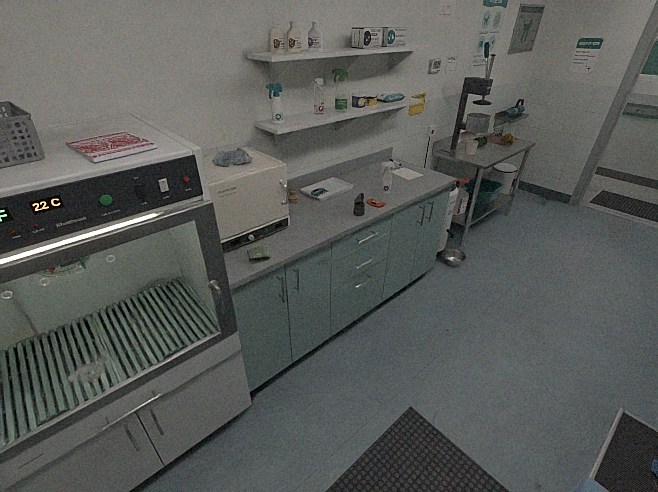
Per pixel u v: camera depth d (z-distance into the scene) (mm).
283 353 1930
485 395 1973
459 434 1787
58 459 1186
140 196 989
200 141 1695
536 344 2283
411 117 2726
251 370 1803
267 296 1645
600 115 3512
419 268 2657
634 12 3075
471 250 3211
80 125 1269
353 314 2273
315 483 1598
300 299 1826
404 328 2399
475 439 1766
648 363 2158
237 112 1759
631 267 2994
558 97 3721
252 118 1827
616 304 2605
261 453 1707
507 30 3124
